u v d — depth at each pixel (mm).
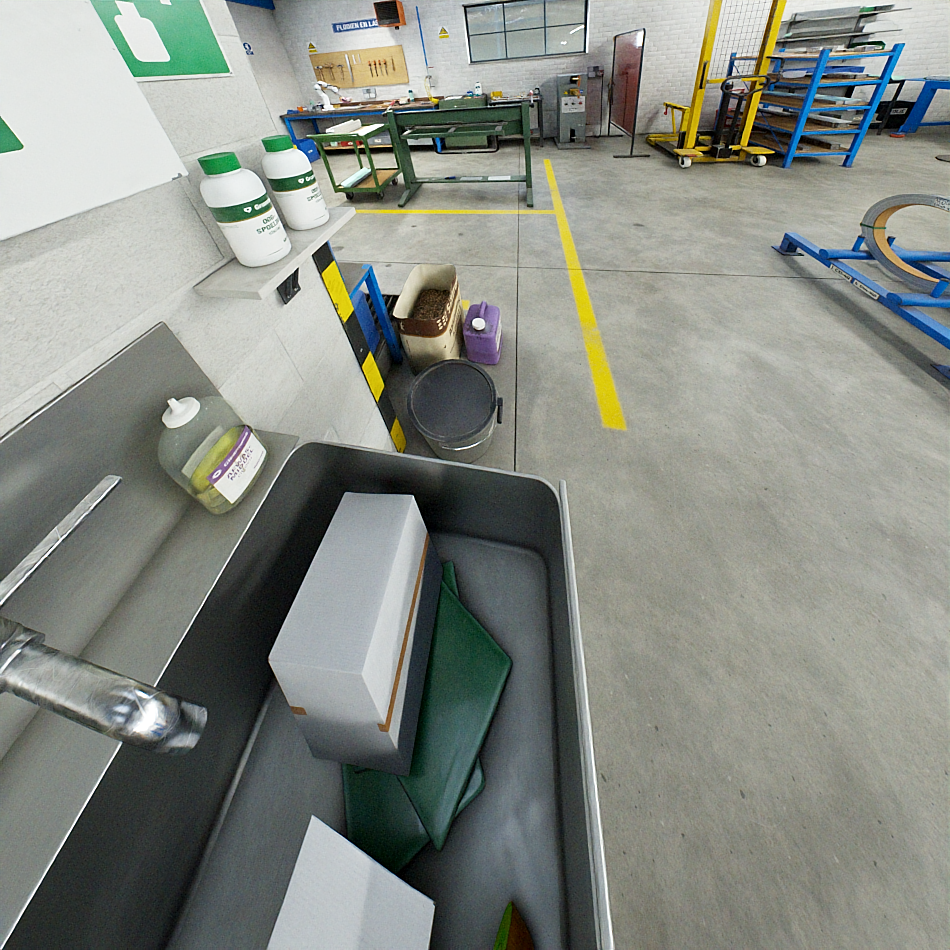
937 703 606
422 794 315
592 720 619
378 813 316
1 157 183
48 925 222
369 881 240
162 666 300
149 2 398
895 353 1259
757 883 488
